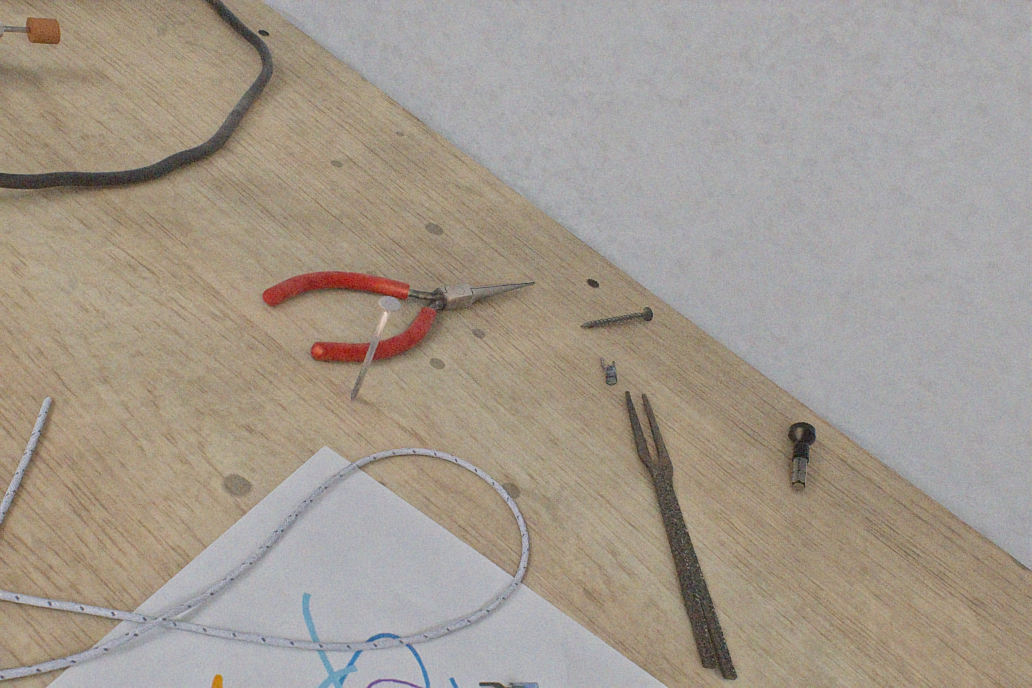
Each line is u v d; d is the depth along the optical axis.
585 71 0.670
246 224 0.581
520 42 0.690
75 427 0.443
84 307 0.495
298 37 0.758
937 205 0.578
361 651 0.411
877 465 0.617
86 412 0.451
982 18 0.539
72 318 0.487
